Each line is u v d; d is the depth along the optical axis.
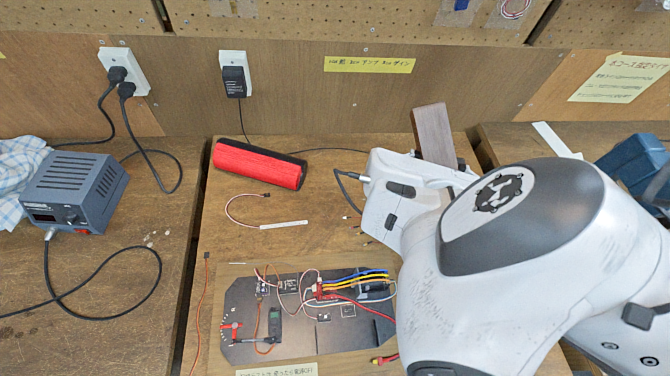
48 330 0.491
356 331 0.518
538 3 0.548
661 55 0.687
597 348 0.185
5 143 0.634
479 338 0.169
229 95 0.579
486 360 0.165
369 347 0.507
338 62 0.605
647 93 0.794
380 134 0.803
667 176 0.139
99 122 0.668
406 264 0.249
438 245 0.212
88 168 0.559
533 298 0.162
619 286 0.156
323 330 0.514
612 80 0.735
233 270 0.559
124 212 0.612
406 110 0.745
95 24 0.493
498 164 0.743
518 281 0.166
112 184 0.597
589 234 0.151
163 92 0.620
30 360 0.468
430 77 0.666
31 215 0.533
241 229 0.619
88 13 0.478
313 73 0.622
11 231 0.543
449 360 0.171
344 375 0.489
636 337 0.167
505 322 0.167
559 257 0.155
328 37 0.558
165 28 0.528
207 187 0.663
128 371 0.473
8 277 0.526
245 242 0.605
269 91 0.648
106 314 0.512
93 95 0.607
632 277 0.154
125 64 0.533
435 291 0.203
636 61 0.691
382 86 0.672
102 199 0.572
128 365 0.478
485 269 0.179
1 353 0.469
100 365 0.474
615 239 0.151
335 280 0.541
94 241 0.575
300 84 0.642
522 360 0.165
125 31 0.508
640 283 0.155
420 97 0.713
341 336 0.512
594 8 0.569
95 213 0.557
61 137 0.692
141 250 0.575
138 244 0.581
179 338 1.017
